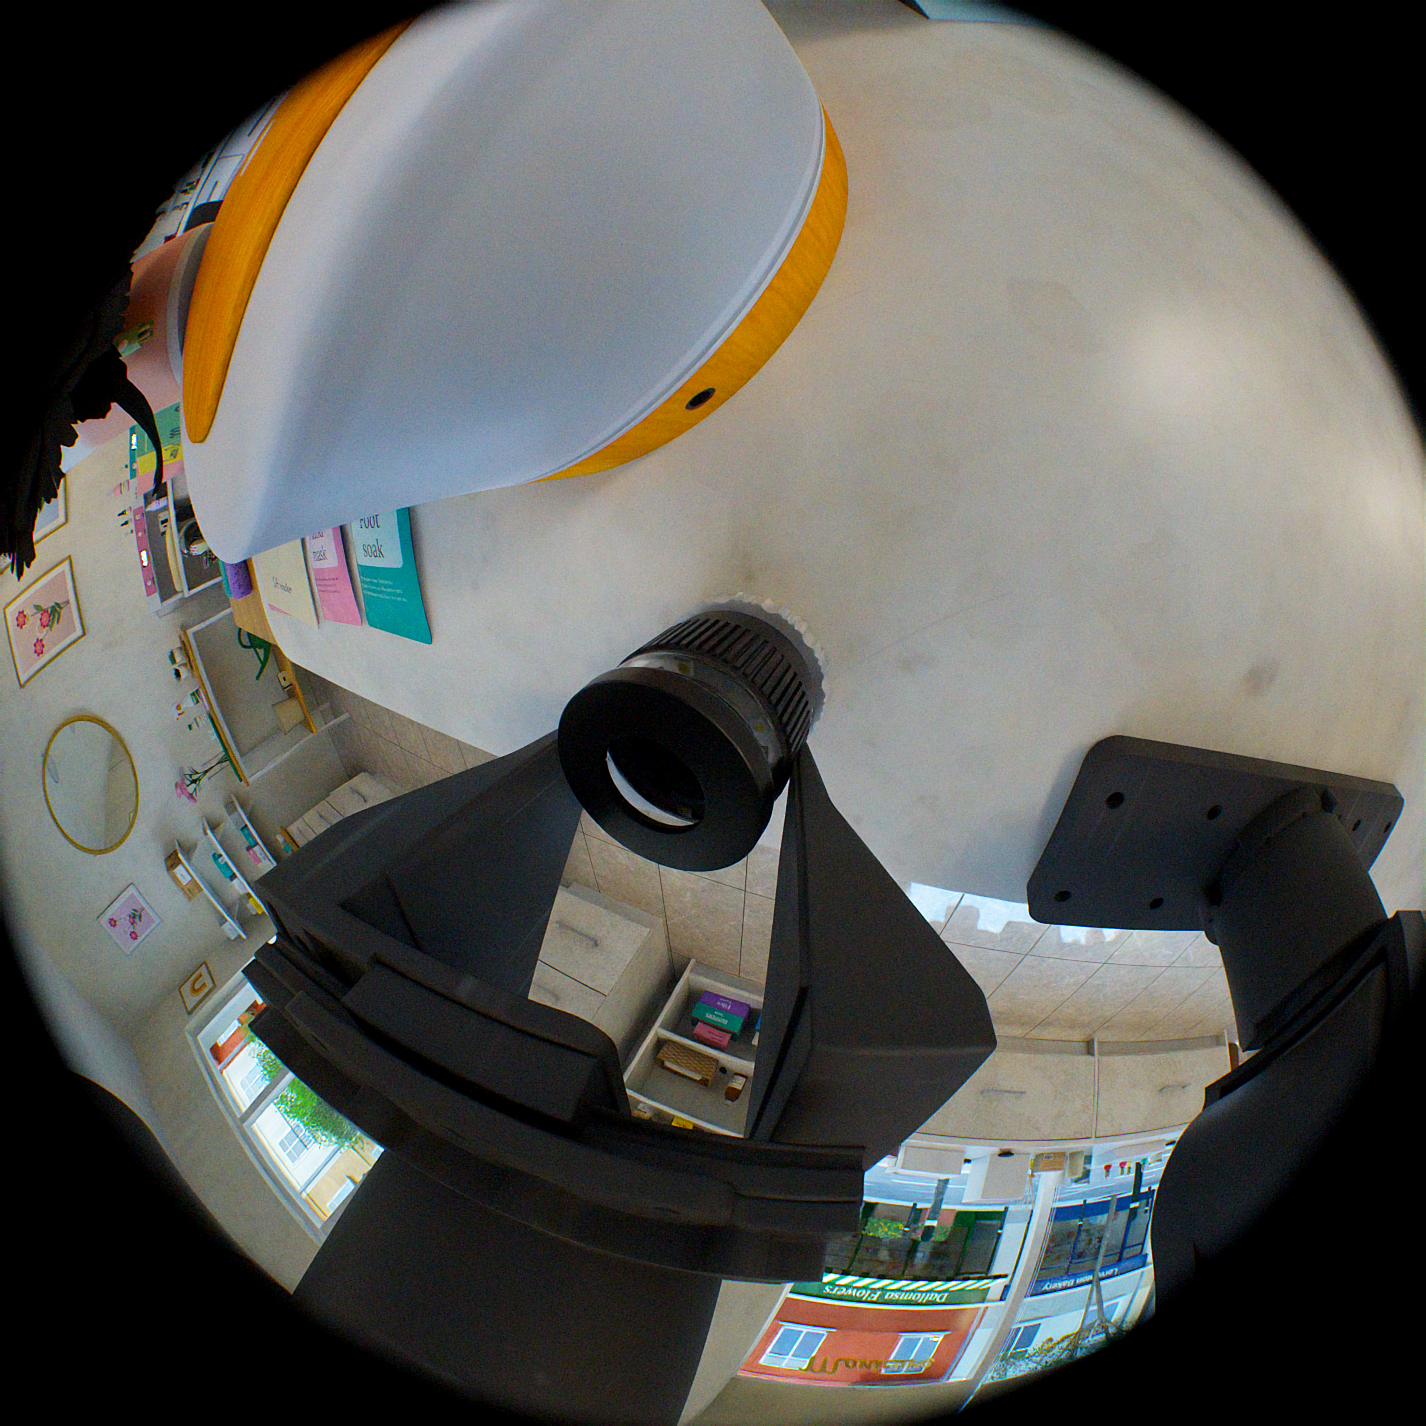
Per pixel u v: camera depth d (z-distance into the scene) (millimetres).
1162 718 88
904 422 88
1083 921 113
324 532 187
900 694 119
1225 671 74
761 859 1274
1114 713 95
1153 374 55
